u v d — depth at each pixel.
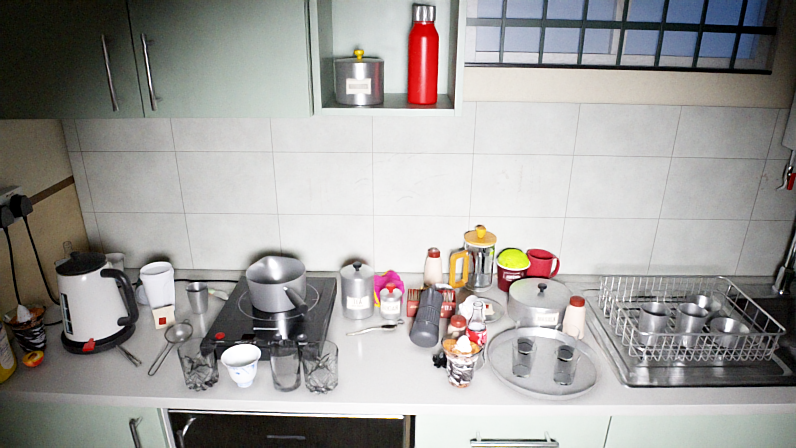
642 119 1.513
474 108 1.511
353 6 1.401
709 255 1.677
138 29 1.156
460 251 1.687
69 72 1.194
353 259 1.705
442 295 1.375
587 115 1.512
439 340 1.371
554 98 1.505
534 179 1.590
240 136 1.554
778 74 1.463
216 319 1.345
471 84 1.494
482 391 1.186
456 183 1.599
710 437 1.213
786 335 1.604
